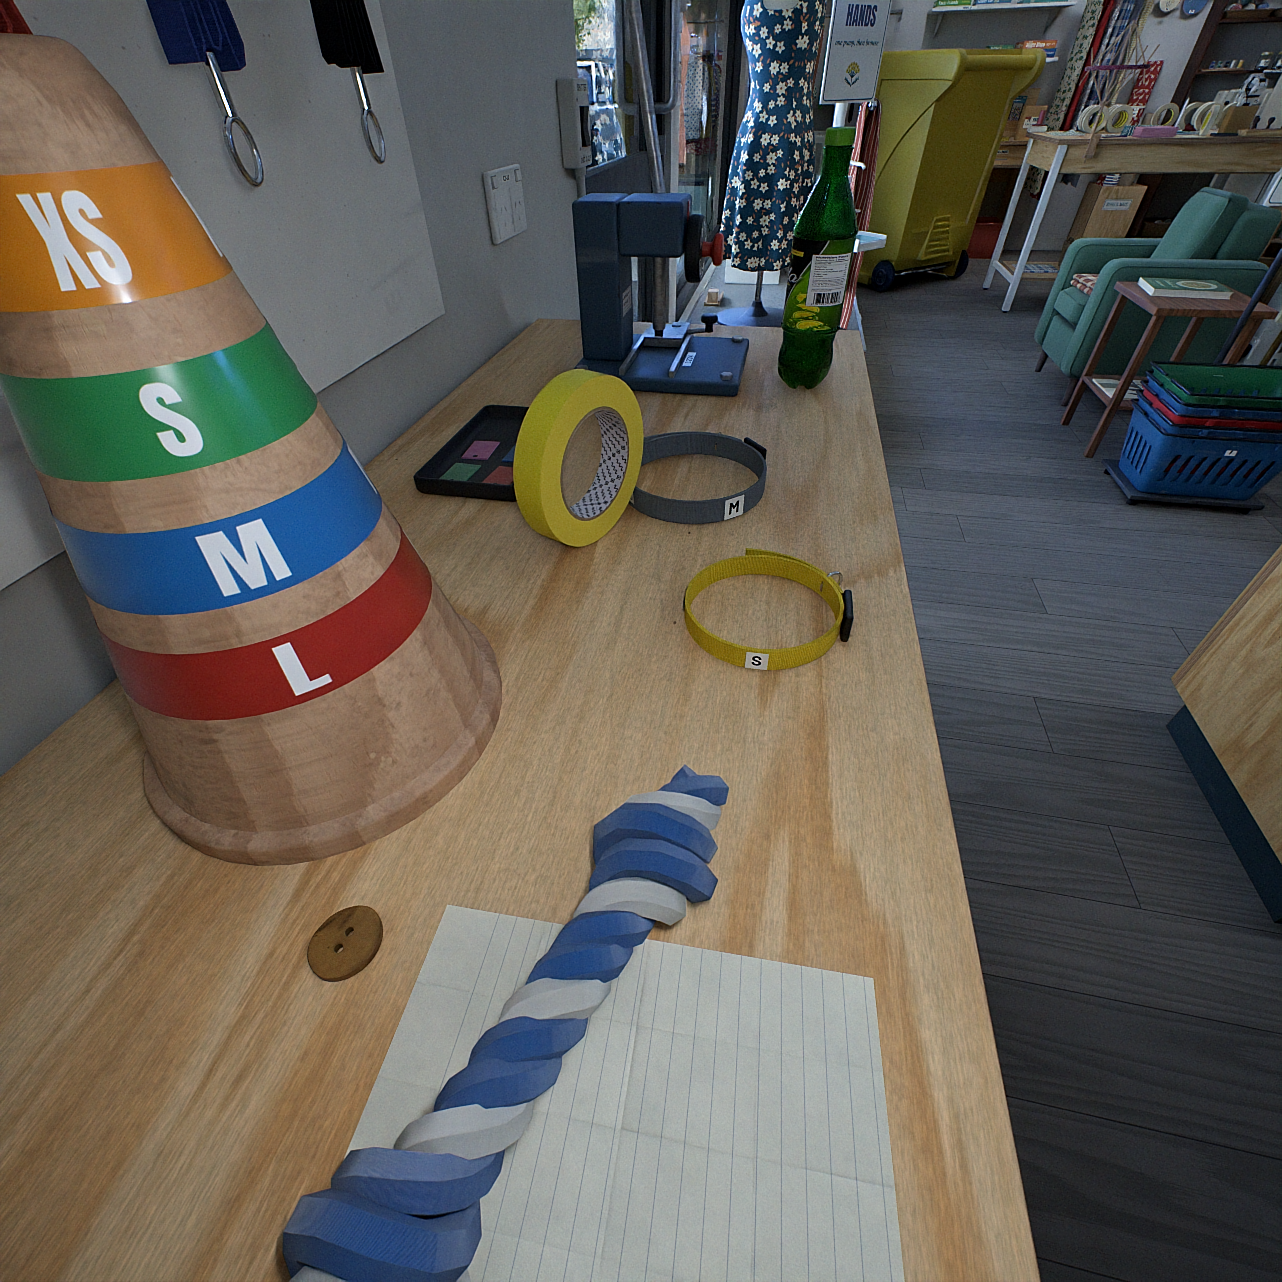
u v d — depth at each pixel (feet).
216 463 0.670
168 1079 0.717
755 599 1.365
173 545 0.683
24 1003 0.781
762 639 1.266
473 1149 0.564
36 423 0.623
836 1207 0.622
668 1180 0.640
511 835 0.944
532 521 1.391
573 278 3.682
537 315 3.214
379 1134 0.673
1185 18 14.685
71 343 0.582
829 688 1.159
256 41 1.331
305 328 1.573
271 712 0.807
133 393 0.613
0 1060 0.735
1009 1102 3.054
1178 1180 2.825
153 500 0.659
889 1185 0.633
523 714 1.127
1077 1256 2.650
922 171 13.200
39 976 0.805
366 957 0.802
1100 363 8.861
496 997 0.773
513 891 0.878
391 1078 0.711
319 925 0.847
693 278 2.202
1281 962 3.507
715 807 0.855
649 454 1.848
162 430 0.634
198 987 0.791
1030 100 16.065
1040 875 3.919
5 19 0.753
